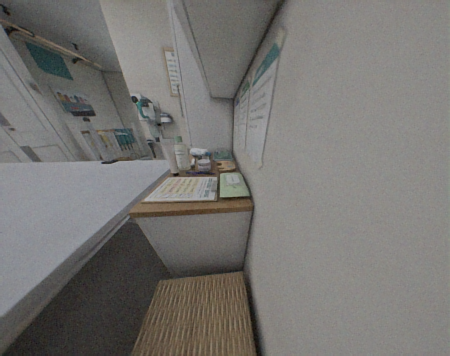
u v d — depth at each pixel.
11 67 1.074
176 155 0.446
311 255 0.105
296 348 0.128
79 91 2.200
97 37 1.566
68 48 1.787
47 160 1.345
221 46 0.219
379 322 0.057
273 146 0.178
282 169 0.153
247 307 0.295
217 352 0.232
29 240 0.222
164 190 0.331
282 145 0.151
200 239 0.339
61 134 1.468
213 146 0.787
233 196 0.299
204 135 0.742
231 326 0.264
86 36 1.542
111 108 2.884
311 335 0.105
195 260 0.402
